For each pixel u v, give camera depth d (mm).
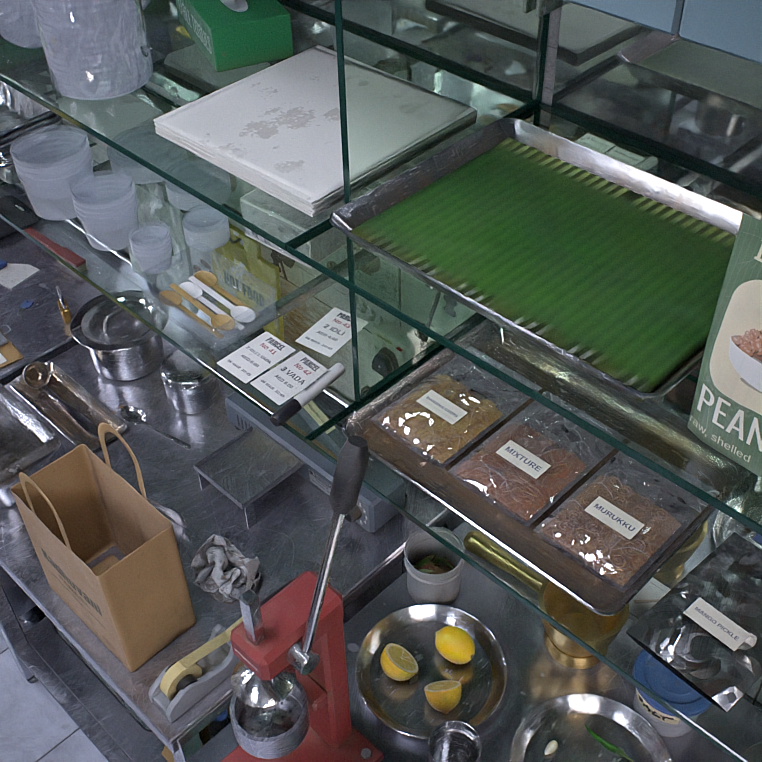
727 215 1032
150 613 1578
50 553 1593
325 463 1848
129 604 1528
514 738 1500
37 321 2323
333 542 1144
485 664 1615
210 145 1170
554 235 1032
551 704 1544
